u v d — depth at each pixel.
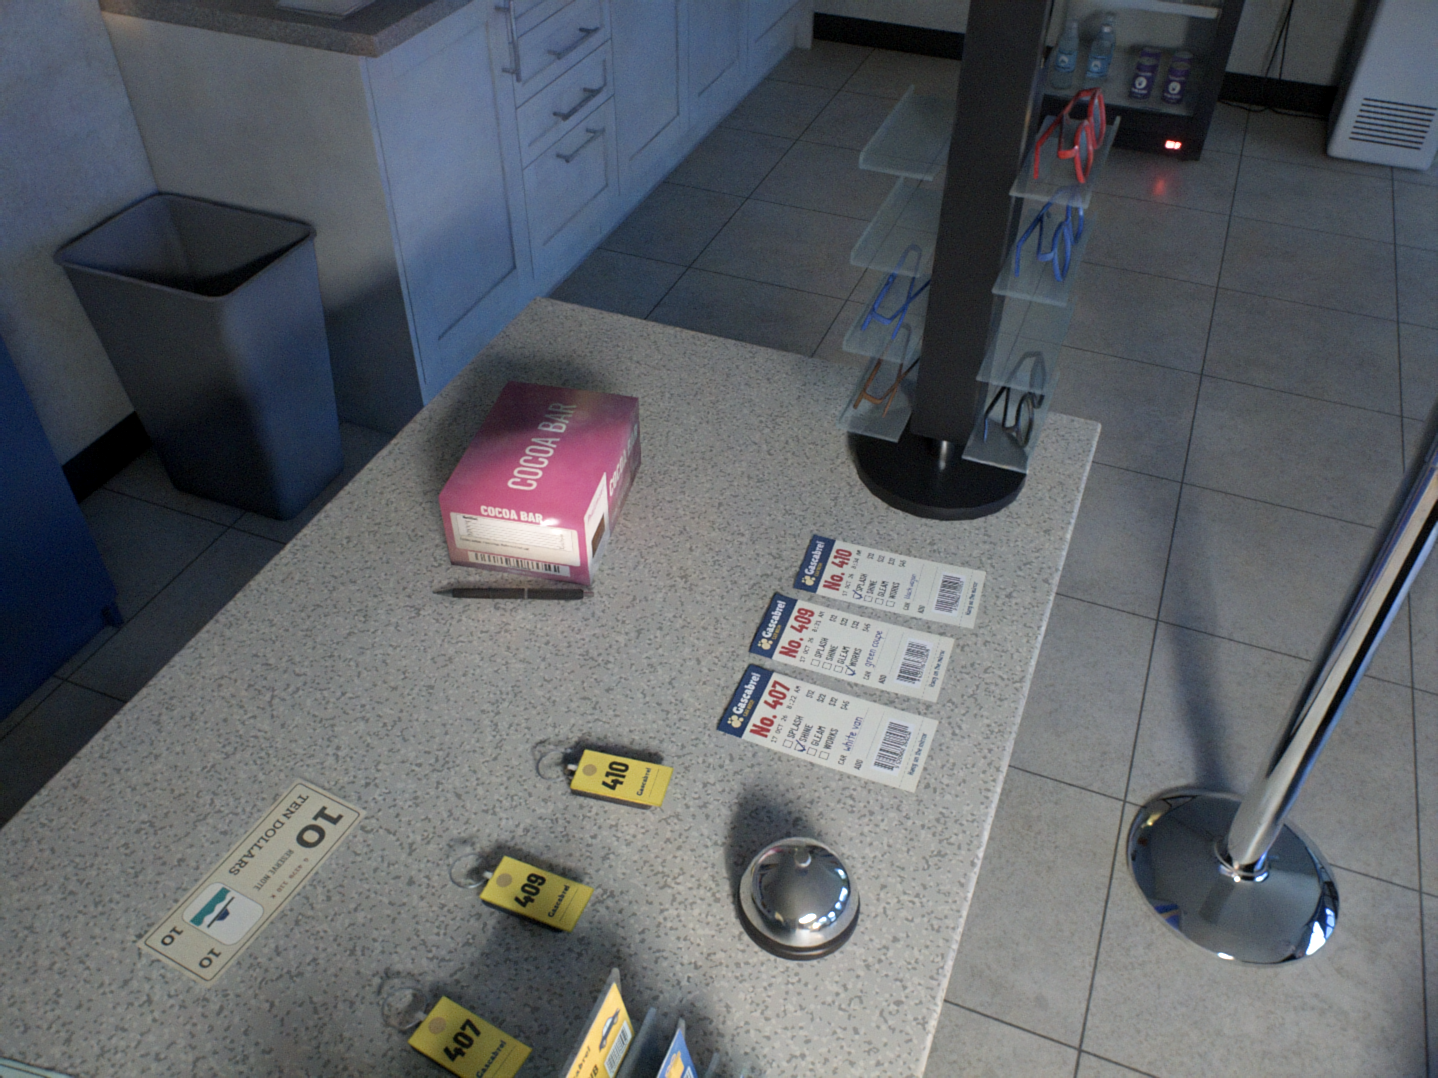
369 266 2.457
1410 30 3.603
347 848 0.868
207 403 2.337
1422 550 1.414
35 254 2.311
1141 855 1.920
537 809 0.895
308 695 0.975
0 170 2.197
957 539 1.125
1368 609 1.487
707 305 3.195
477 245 2.710
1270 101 4.220
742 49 3.921
